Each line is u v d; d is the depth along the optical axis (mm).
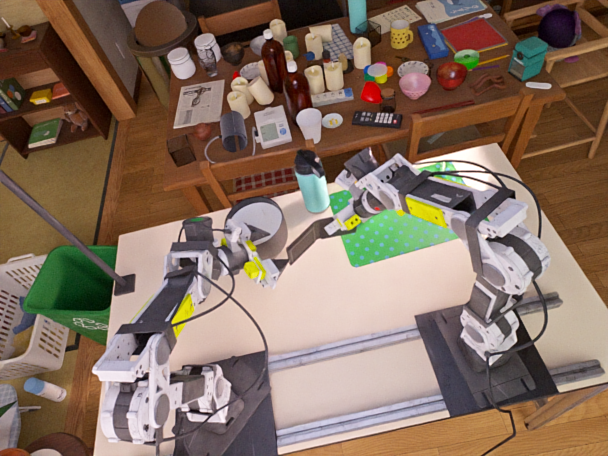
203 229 831
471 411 854
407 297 1058
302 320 1071
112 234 2386
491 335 763
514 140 1715
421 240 1144
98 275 1888
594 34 2667
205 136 1625
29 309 1569
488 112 1364
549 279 1021
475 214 601
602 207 1954
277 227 1100
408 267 1105
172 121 1758
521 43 1467
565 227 1928
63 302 1767
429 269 1092
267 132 1550
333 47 1860
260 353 1002
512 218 575
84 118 2881
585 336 933
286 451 903
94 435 1751
